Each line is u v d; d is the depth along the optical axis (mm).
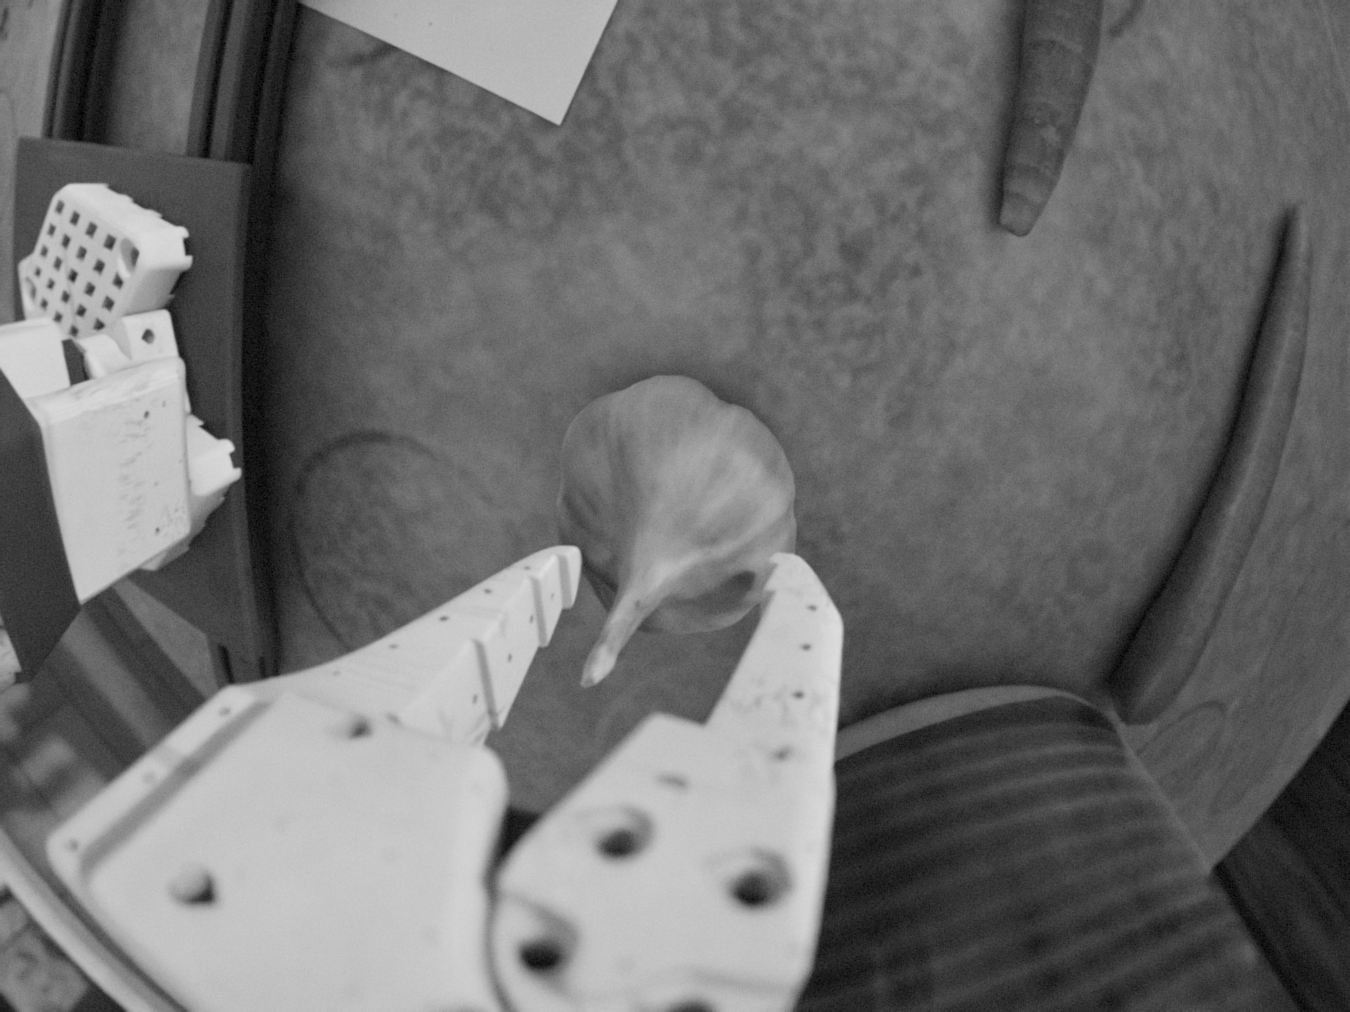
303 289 154
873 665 142
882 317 132
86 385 75
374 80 144
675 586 100
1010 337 127
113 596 867
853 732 130
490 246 144
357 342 153
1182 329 118
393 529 159
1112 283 121
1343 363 101
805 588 82
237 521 135
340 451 159
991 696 121
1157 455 122
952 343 130
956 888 70
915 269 129
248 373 150
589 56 134
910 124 126
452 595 158
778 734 51
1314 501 108
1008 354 128
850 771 117
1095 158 118
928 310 130
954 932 60
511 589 87
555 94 136
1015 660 135
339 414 157
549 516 150
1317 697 105
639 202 138
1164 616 113
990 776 94
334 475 160
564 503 117
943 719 119
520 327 145
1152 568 125
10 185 180
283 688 54
